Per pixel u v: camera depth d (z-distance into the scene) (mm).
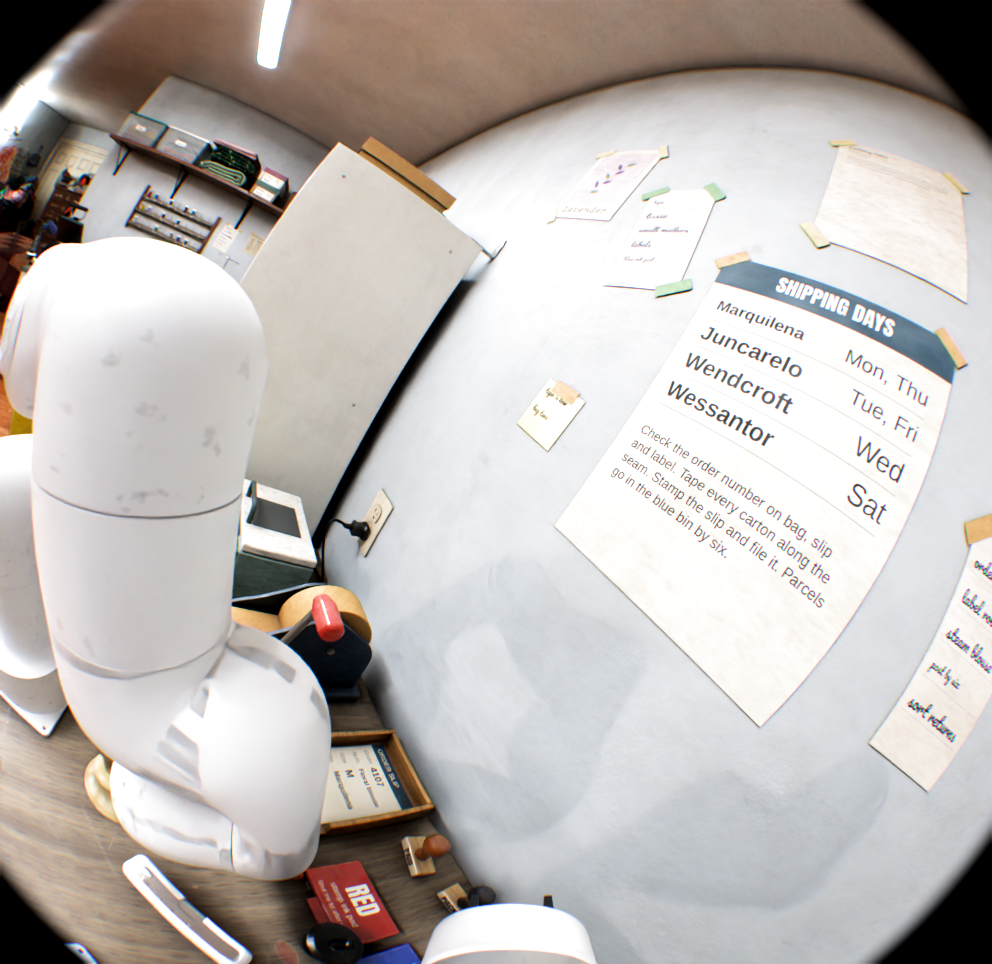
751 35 235
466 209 946
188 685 88
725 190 369
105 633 65
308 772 104
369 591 662
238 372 83
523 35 589
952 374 146
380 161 655
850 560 209
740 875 158
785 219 299
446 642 495
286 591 452
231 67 915
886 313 204
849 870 85
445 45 725
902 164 140
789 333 287
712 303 359
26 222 1550
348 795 347
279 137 1718
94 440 56
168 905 80
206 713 87
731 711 243
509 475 508
